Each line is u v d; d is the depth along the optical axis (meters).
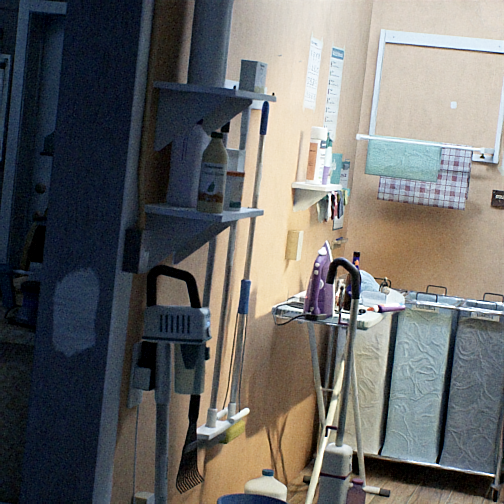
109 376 3.872
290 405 6.214
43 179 7.544
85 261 3.855
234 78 4.691
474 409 6.467
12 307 4.341
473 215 6.819
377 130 6.910
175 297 4.367
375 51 6.889
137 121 3.826
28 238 6.005
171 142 4.134
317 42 5.806
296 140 5.674
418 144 6.388
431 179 6.462
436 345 6.485
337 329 7.019
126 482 4.137
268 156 5.267
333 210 6.170
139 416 4.175
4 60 7.309
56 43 7.479
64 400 3.894
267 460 5.910
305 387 6.482
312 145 5.690
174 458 4.583
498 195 6.770
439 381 6.492
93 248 3.847
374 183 6.929
